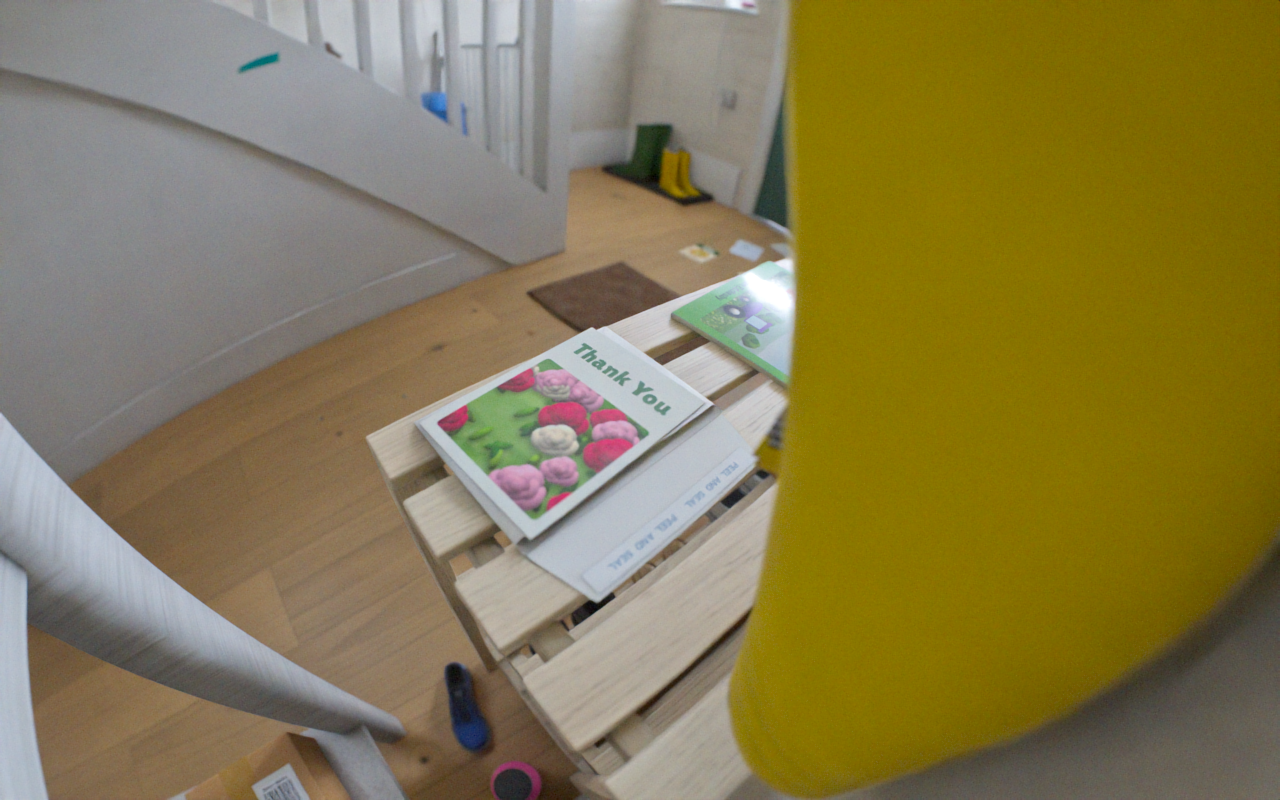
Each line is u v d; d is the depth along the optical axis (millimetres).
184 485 897
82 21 272
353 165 950
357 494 918
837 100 66
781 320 367
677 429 280
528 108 1122
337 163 920
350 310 1238
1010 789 55
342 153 909
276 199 888
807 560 101
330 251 1083
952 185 51
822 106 70
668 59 1803
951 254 55
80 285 644
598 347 324
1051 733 56
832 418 90
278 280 1035
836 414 88
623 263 1550
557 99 1141
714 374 322
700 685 408
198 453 960
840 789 99
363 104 849
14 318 536
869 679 77
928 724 64
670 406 290
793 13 64
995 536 50
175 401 1009
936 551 62
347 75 771
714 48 1585
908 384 67
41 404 694
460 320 1310
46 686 514
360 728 470
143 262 741
